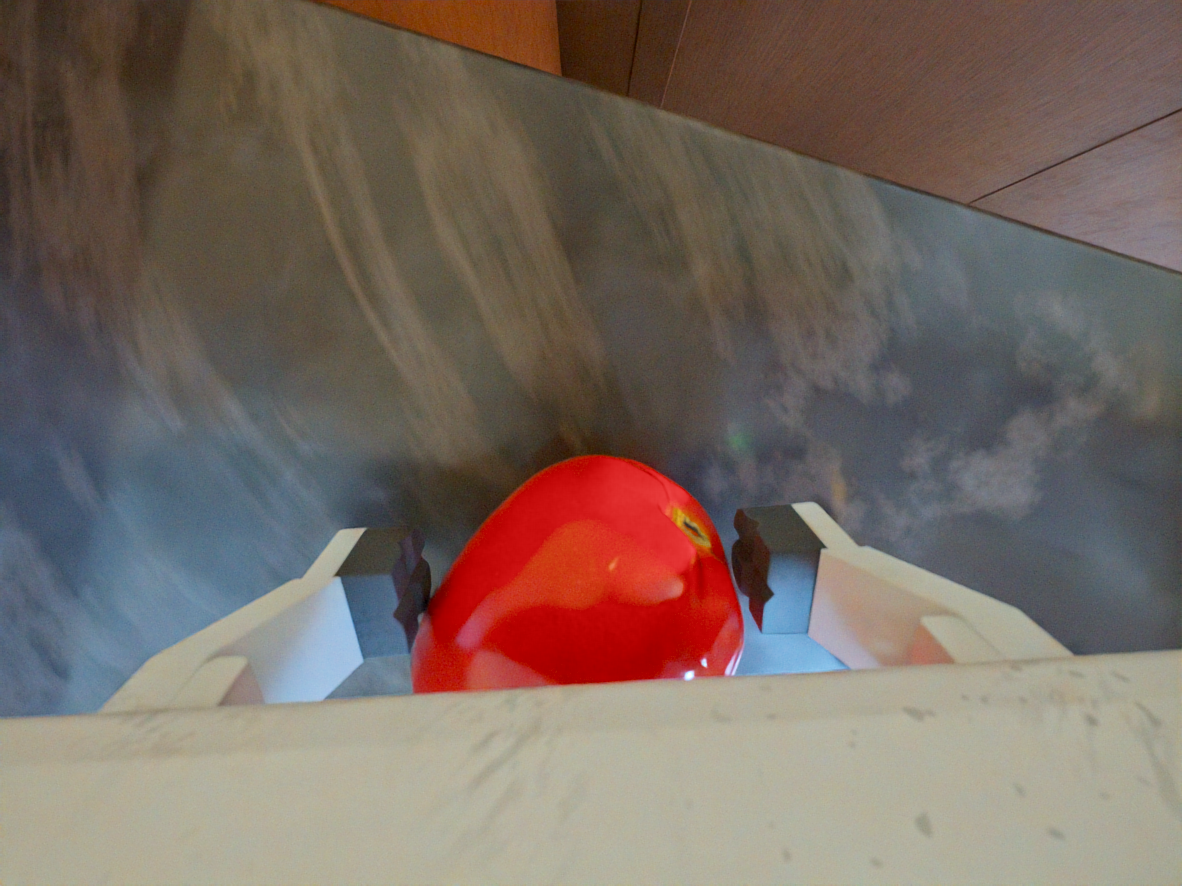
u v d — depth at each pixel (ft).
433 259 0.378
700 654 0.243
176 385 0.394
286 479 0.401
